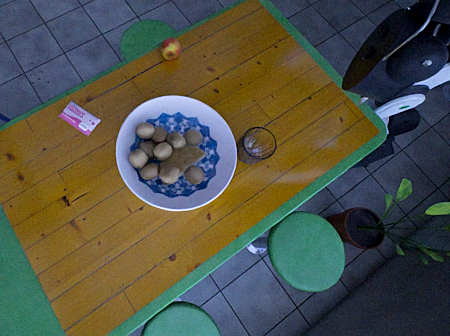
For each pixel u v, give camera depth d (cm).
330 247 89.1
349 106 69.7
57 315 53.8
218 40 74.1
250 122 67.4
